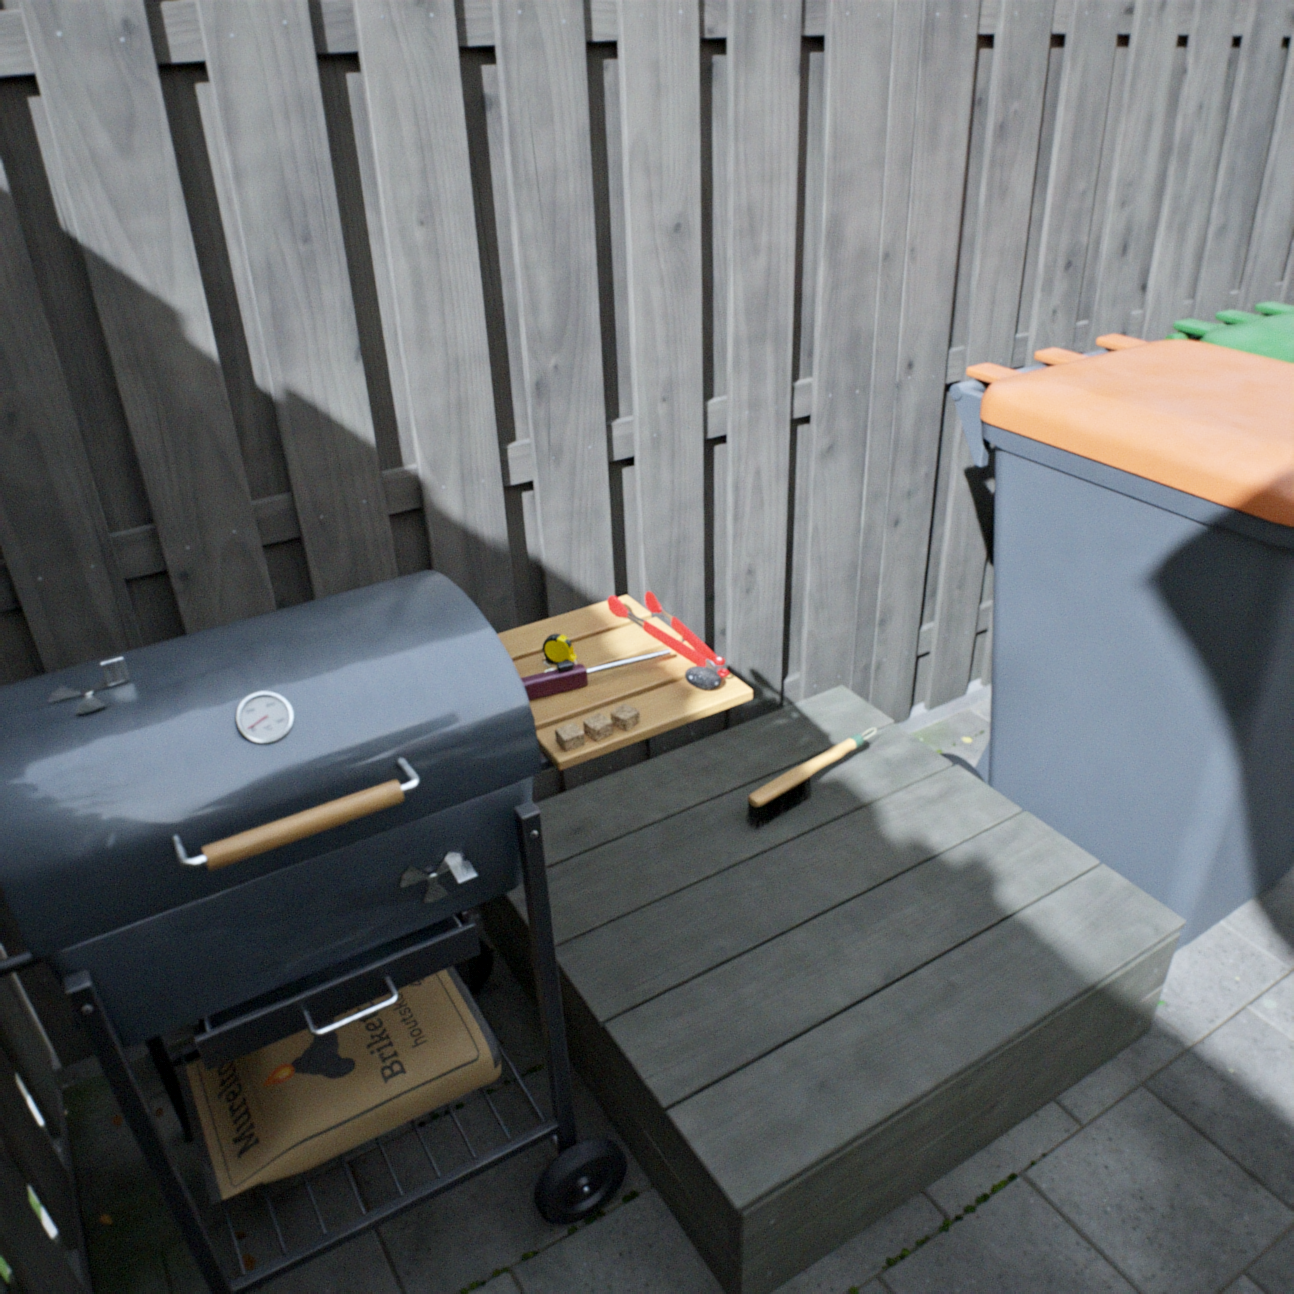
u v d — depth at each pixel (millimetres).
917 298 2086
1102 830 2000
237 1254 1355
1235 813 1801
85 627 1513
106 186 1298
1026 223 2156
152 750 1072
